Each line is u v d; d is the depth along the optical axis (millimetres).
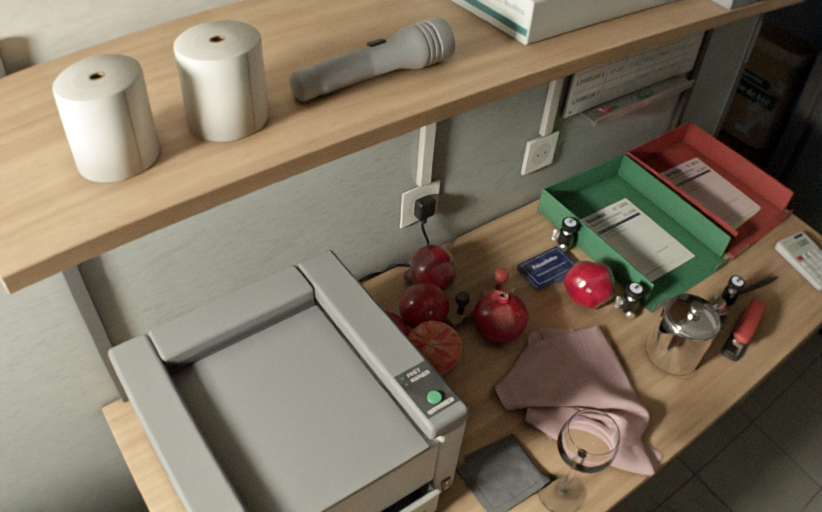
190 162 549
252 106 560
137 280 963
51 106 600
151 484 992
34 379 951
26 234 483
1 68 630
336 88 618
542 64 688
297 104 613
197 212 533
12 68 654
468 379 1163
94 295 929
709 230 1398
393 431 864
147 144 529
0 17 609
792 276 1379
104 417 1103
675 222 1467
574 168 1514
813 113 2466
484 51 699
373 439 854
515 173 1383
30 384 952
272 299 954
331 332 966
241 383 898
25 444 1020
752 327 1198
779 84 2760
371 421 872
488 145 1267
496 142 1276
